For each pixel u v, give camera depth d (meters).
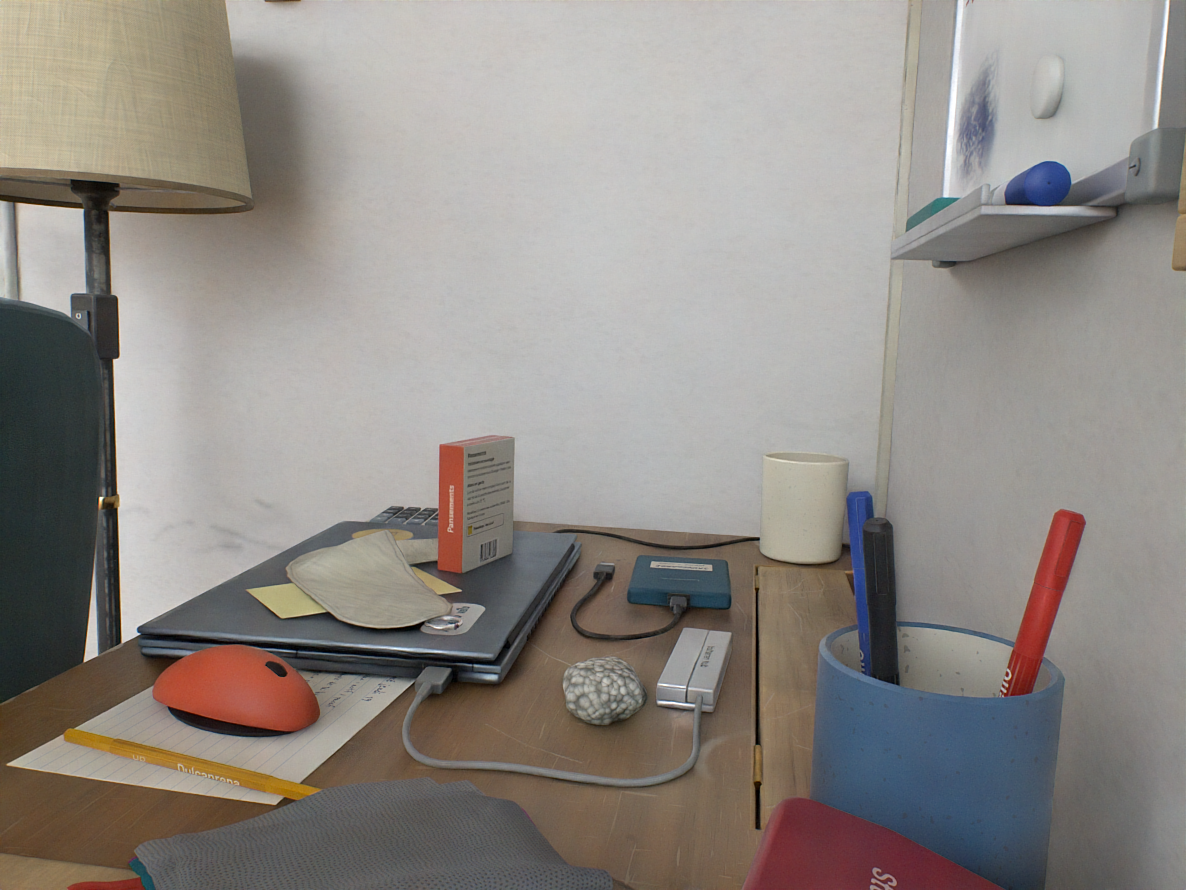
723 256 0.972
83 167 0.762
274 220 1.043
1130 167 0.320
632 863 0.380
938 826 0.303
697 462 1.001
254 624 0.590
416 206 1.016
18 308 0.544
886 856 0.265
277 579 0.690
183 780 0.434
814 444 0.979
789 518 0.862
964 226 0.421
